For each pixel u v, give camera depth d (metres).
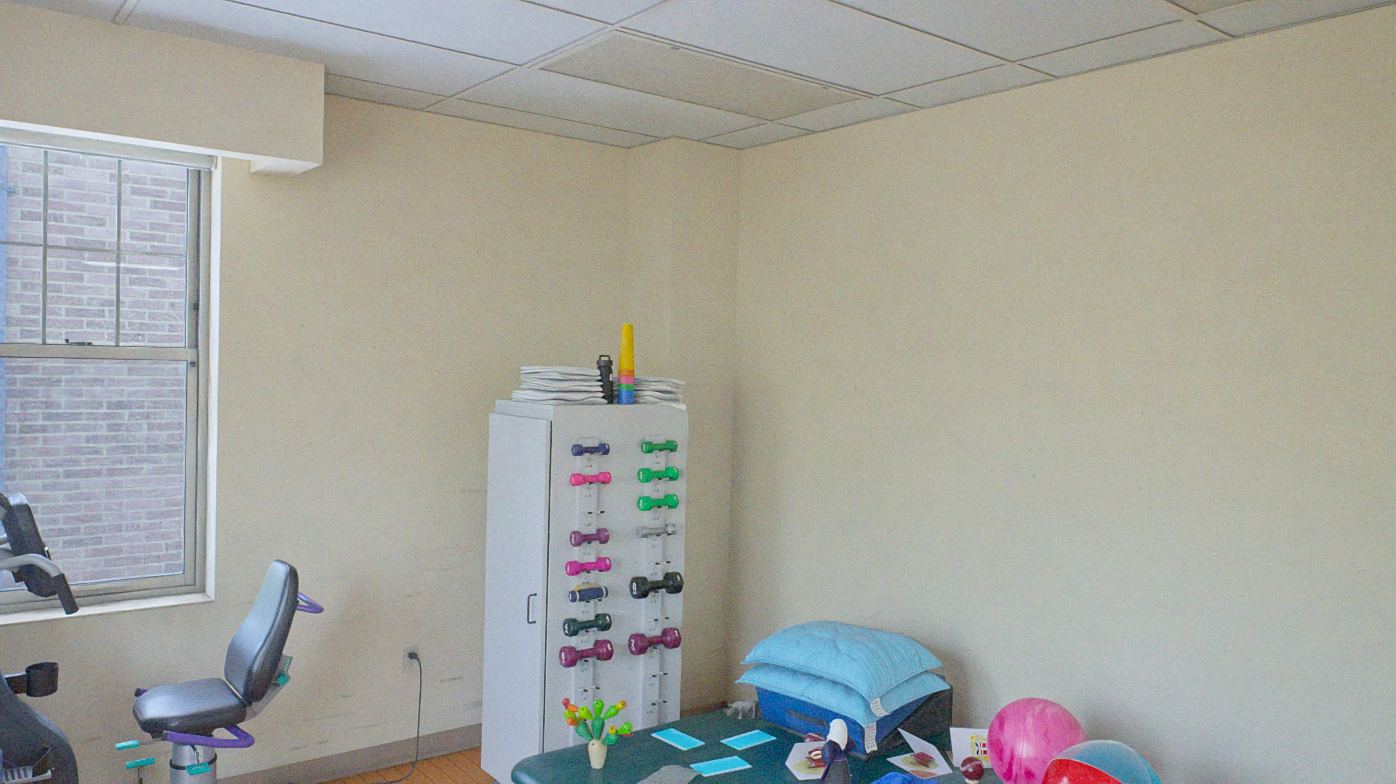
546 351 4.807
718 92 3.932
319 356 4.158
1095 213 3.499
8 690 3.079
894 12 2.991
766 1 2.930
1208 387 3.191
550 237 4.796
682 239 4.802
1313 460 2.951
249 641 3.539
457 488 4.555
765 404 4.846
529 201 4.720
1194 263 3.228
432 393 4.465
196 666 3.918
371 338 4.288
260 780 4.077
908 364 4.152
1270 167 3.049
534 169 4.729
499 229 4.632
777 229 4.786
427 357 4.444
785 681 3.479
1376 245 2.827
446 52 3.521
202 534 4.052
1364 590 2.845
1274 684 3.031
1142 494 3.360
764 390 4.852
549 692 3.691
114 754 3.757
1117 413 3.431
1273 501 3.037
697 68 3.614
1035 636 3.676
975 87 3.769
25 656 3.574
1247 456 3.097
